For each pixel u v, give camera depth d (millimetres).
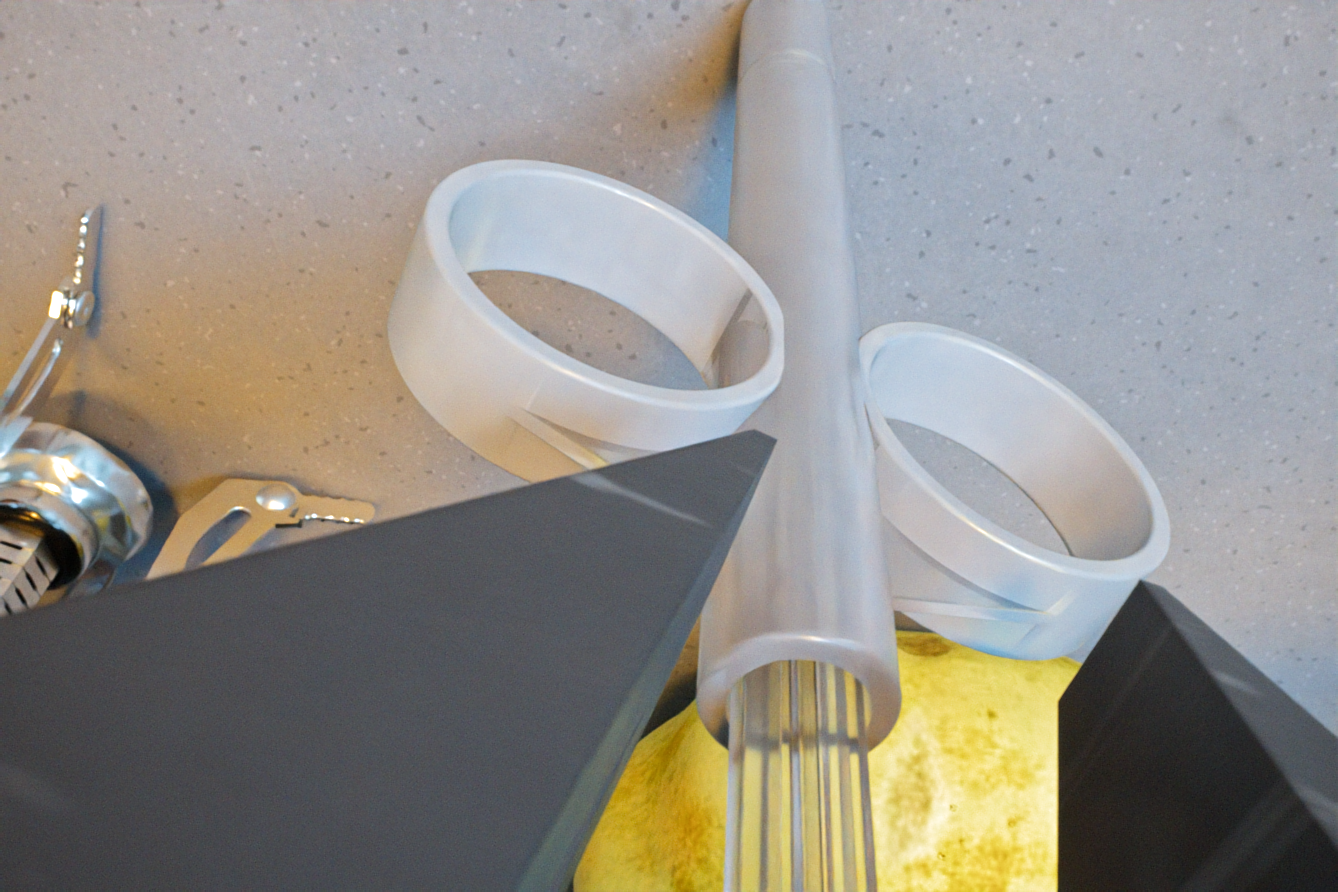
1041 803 190
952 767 193
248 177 201
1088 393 216
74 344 216
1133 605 71
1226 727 58
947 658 207
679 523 55
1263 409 216
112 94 194
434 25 184
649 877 214
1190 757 60
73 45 189
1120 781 66
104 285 215
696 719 221
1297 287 201
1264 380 212
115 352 224
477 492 239
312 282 212
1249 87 182
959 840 189
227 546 222
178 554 217
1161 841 60
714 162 194
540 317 214
